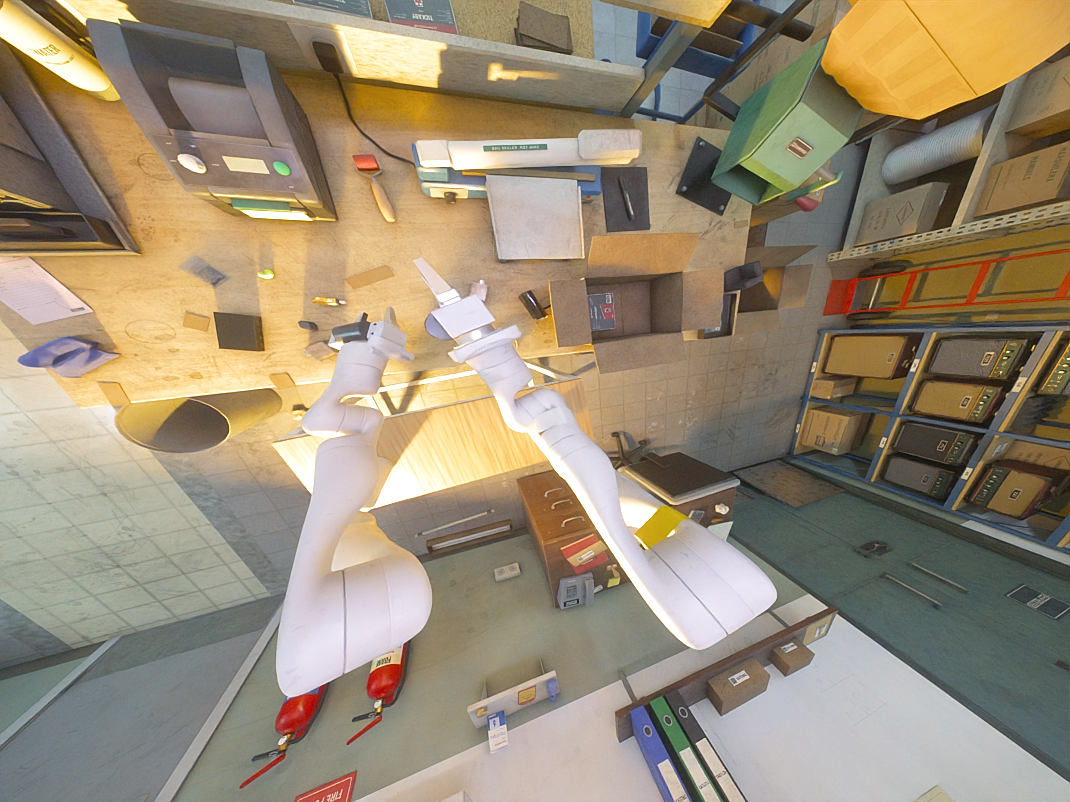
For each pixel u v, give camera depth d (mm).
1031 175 1435
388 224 654
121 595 1557
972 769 927
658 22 701
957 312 2043
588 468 326
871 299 2340
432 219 675
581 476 324
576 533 1426
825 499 2382
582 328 729
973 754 956
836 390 2481
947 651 1299
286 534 1709
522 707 1164
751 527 2144
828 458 2871
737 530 2126
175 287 587
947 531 1936
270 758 1089
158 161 522
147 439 1049
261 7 435
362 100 572
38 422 1217
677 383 2197
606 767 996
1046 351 1528
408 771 1027
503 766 1019
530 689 1130
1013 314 1843
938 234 1690
